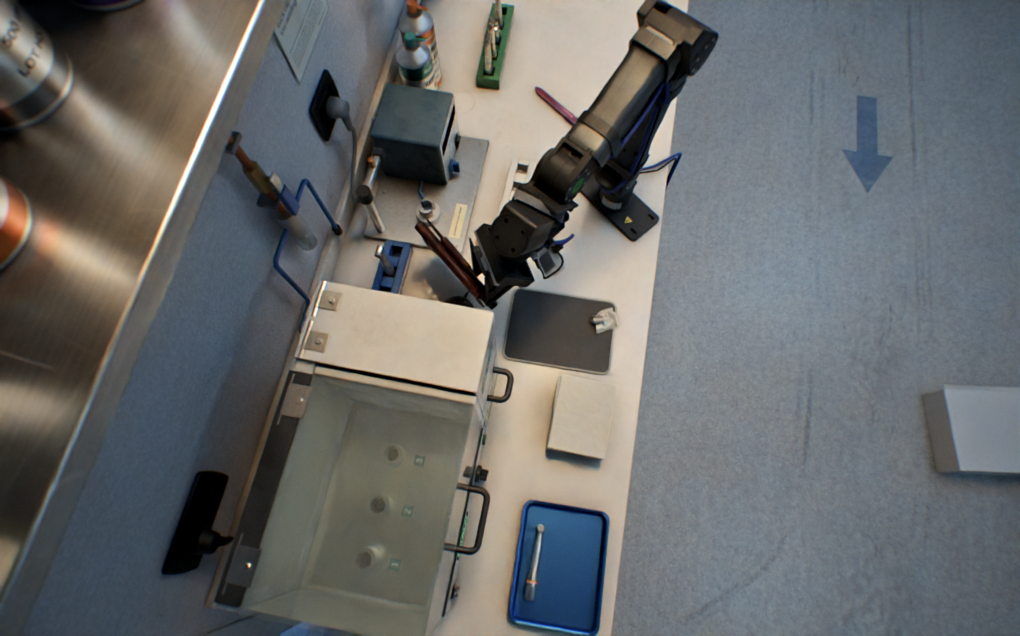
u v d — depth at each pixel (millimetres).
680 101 2299
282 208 820
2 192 290
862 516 1790
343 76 1004
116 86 337
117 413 605
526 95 1213
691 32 704
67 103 334
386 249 1064
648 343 1973
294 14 800
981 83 2325
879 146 2229
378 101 1150
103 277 298
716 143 2235
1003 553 1754
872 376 1934
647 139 885
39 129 328
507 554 922
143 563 695
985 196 2156
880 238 2100
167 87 337
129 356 298
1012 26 2420
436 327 722
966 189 2166
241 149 693
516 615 891
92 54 345
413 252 1095
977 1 2465
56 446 270
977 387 1830
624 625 1693
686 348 1967
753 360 1953
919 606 1707
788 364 1948
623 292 1068
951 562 1746
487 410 916
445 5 1293
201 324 723
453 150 1122
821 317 2002
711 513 1793
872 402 1905
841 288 2037
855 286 2039
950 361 1950
